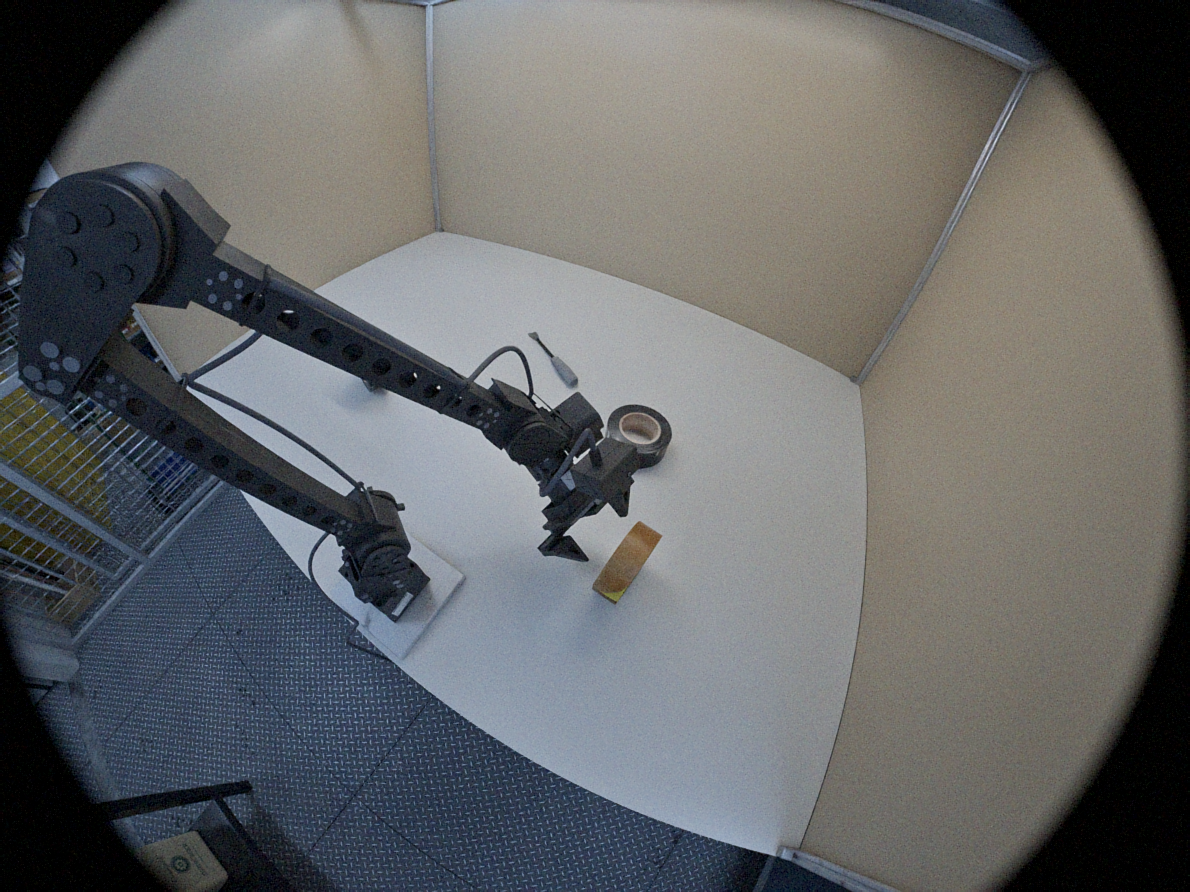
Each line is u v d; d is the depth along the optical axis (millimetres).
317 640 1046
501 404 377
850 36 423
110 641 721
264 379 787
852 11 378
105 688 604
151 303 112
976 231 478
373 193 1108
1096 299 189
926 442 562
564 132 974
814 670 484
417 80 927
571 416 469
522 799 828
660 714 442
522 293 1136
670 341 1035
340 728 867
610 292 1195
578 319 1058
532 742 404
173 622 891
